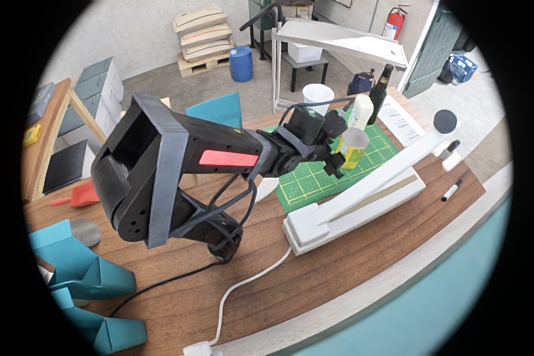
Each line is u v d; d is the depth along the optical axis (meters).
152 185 0.161
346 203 0.413
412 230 0.526
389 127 0.730
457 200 0.567
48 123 0.815
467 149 1.838
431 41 1.511
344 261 0.493
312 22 1.241
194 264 0.493
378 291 0.271
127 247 0.509
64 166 1.186
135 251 0.505
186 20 1.975
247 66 2.194
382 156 0.657
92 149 1.686
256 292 0.460
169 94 2.285
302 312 0.434
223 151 0.234
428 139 0.349
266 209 0.571
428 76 2.019
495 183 0.587
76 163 1.197
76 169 1.170
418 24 1.398
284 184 0.607
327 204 0.434
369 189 0.394
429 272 0.133
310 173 0.625
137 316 0.417
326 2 2.342
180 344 0.390
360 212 0.500
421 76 1.955
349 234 0.529
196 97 2.228
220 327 0.411
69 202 0.577
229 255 0.441
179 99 2.224
